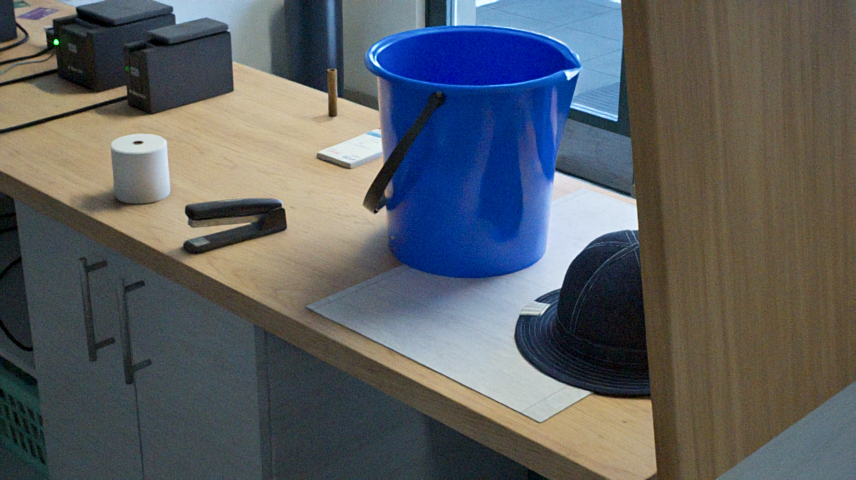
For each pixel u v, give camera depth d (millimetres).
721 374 1389
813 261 1485
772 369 1456
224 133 2316
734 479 1565
